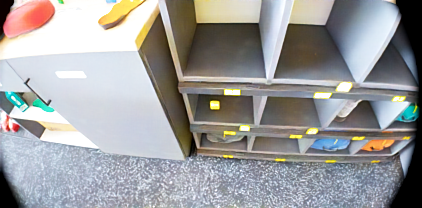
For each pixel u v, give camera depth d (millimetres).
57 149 1263
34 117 927
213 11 785
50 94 660
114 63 495
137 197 1037
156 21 551
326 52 648
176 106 806
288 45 685
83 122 814
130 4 536
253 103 883
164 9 443
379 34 440
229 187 1038
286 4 399
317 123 792
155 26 546
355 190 948
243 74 609
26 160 1215
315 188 987
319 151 999
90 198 1042
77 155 1225
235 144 1070
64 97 664
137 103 638
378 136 747
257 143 1063
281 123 808
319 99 815
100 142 986
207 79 621
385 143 887
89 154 1225
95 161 1191
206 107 893
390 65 588
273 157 1030
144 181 1093
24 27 498
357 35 543
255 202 977
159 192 1048
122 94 606
